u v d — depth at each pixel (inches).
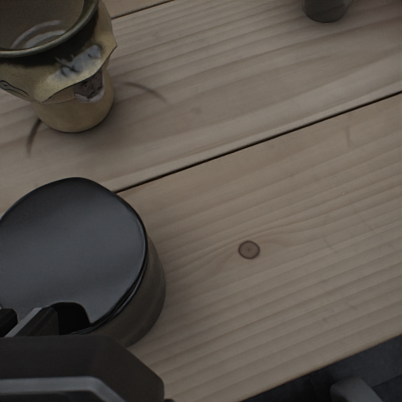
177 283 12.07
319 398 37.93
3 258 8.99
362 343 11.30
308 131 13.72
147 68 14.89
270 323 11.57
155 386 5.07
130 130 13.99
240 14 15.64
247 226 12.62
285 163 13.33
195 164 13.55
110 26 11.60
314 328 11.48
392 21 15.25
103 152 13.72
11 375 4.37
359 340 11.33
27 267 8.90
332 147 13.48
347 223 12.53
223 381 11.08
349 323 11.50
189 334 11.55
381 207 12.68
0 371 4.43
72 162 13.63
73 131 13.64
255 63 14.80
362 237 12.36
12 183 13.44
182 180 13.25
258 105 14.16
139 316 9.89
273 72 14.63
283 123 13.87
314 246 12.32
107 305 8.55
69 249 9.01
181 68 14.84
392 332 11.37
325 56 14.79
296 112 14.00
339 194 12.88
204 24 15.53
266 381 11.04
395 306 11.61
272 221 12.65
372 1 15.63
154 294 10.22
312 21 15.39
